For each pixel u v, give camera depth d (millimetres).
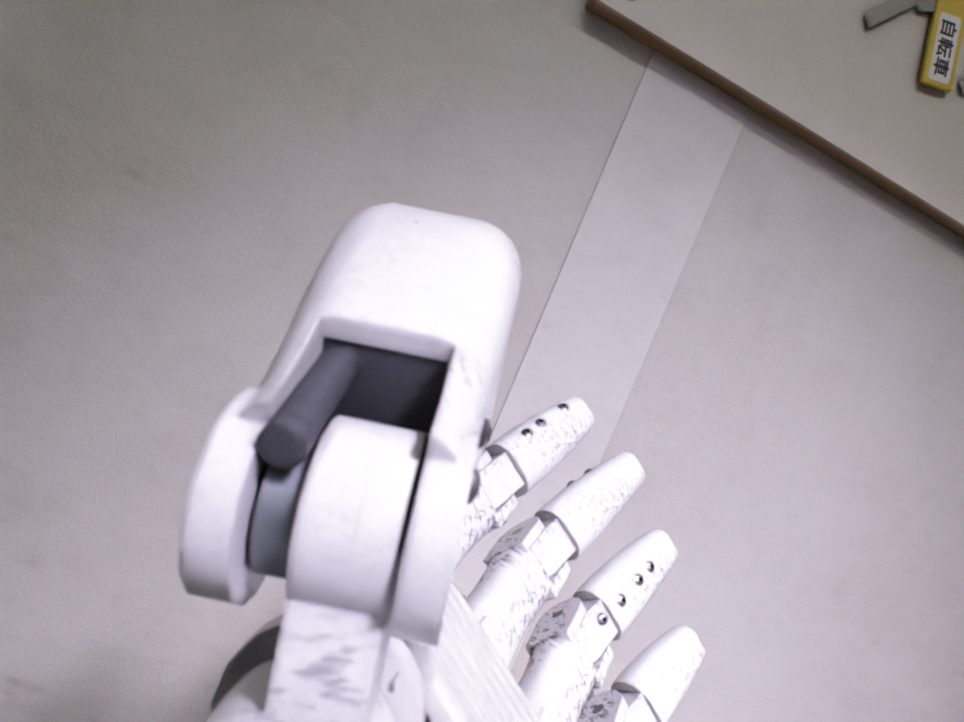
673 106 346
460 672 71
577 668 144
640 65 340
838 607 414
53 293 288
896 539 418
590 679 146
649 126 344
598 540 367
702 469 377
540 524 161
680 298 361
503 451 161
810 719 419
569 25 328
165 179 293
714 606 391
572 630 150
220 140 297
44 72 277
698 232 359
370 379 56
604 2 320
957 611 439
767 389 382
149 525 309
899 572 422
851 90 358
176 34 287
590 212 342
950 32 364
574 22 329
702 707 398
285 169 305
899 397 405
